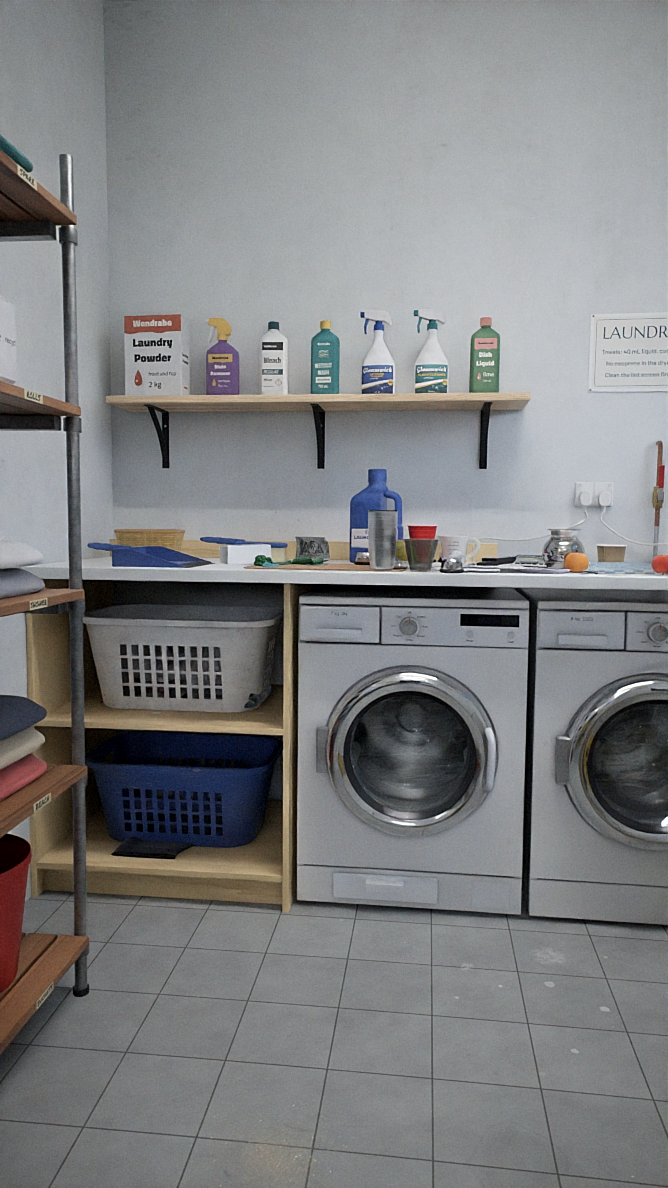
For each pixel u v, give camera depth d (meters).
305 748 2.223
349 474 2.740
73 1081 1.564
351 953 2.022
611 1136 1.441
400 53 2.611
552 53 2.559
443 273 2.651
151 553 2.470
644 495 2.636
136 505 2.834
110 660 2.366
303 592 2.380
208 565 2.334
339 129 2.651
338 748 2.165
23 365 2.211
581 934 2.129
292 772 2.245
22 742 1.648
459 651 2.152
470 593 2.312
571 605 2.107
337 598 2.177
